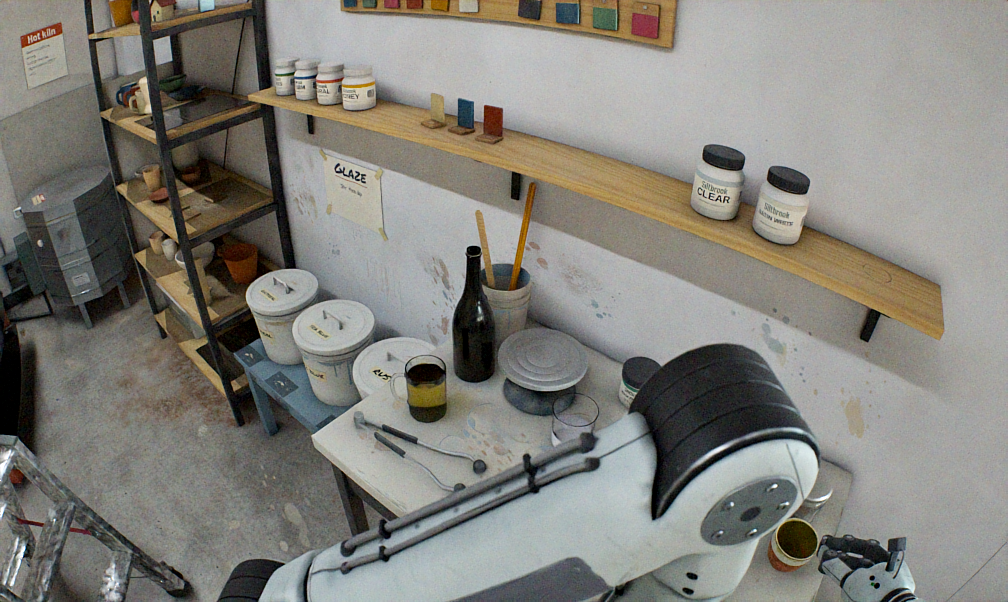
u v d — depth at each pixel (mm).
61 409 2136
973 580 781
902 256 747
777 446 239
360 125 1263
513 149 1081
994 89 520
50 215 2223
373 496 985
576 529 279
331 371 1639
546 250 1283
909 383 810
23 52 2289
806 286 900
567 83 1054
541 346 1160
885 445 884
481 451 1047
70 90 2682
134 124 1676
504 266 1309
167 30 1348
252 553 1684
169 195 1593
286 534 1767
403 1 1199
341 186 1702
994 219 598
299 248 2062
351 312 1732
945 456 788
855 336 864
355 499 1182
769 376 284
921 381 790
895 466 879
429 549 313
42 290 2439
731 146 893
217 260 2282
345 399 1720
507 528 294
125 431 2083
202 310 1846
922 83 609
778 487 246
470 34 1146
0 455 1013
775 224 775
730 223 842
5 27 2112
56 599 1350
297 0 1464
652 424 291
